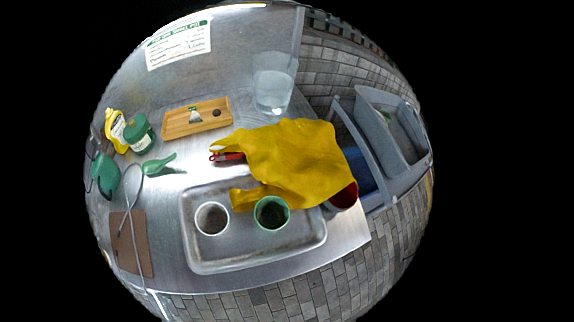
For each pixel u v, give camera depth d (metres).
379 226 1.208
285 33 0.385
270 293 0.991
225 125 0.481
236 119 0.497
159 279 0.285
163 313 0.766
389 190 0.440
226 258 0.327
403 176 0.468
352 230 0.358
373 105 0.564
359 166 0.882
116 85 0.311
